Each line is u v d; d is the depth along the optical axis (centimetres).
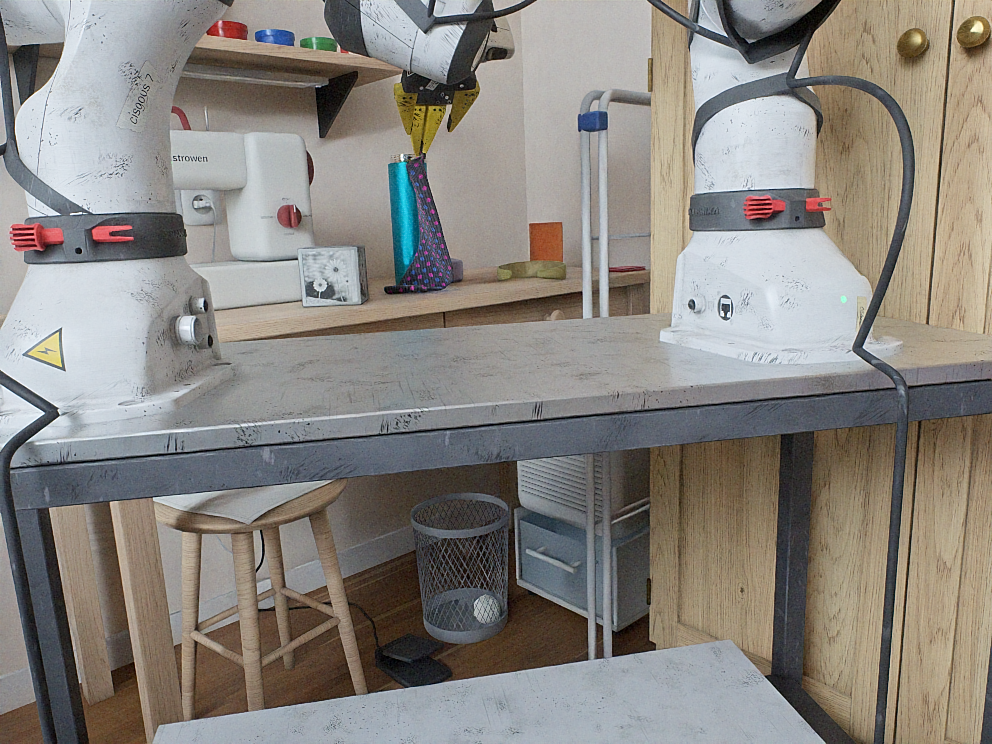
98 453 47.1
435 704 85.6
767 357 60.4
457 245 197.9
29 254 56.7
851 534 106.0
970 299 89.4
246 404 53.8
